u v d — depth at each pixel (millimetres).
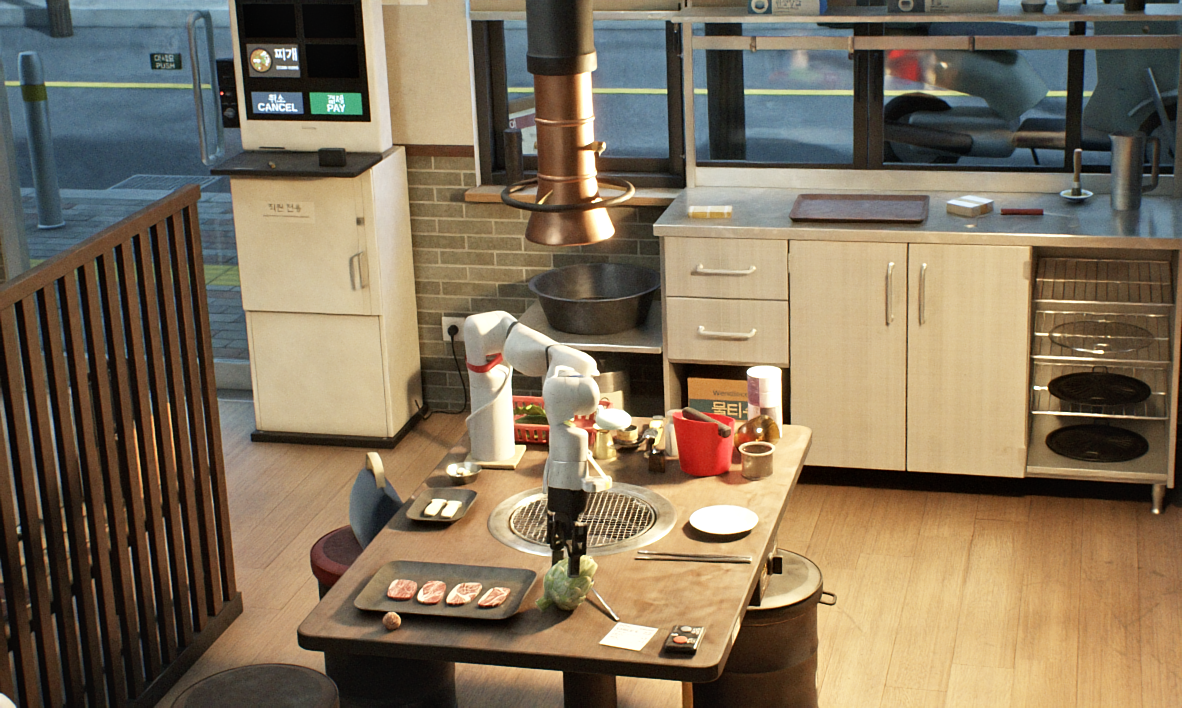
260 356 6538
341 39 6223
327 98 6294
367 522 4540
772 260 5763
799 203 5941
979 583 5354
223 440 6636
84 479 4533
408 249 6581
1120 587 5301
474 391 4327
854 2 6016
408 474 6271
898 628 5117
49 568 4412
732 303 5835
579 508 3621
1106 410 6133
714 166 6392
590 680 4124
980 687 4804
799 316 5795
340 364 6473
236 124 6737
